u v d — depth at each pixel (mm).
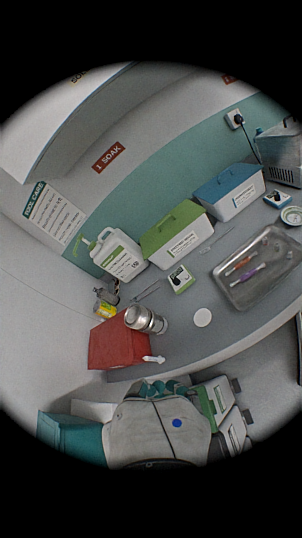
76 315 591
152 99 314
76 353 460
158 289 568
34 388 237
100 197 582
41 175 281
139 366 409
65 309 559
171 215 525
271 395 471
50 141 191
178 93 298
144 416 60
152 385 143
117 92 181
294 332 603
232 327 298
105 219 655
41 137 172
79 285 728
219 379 654
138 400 78
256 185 392
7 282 370
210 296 395
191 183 602
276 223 332
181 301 459
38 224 574
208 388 492
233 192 409
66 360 403
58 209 560
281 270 268
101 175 516
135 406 70
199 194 523
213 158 519
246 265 356
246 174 378
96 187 547
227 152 496
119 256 623
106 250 593
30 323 376
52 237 646
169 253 538
